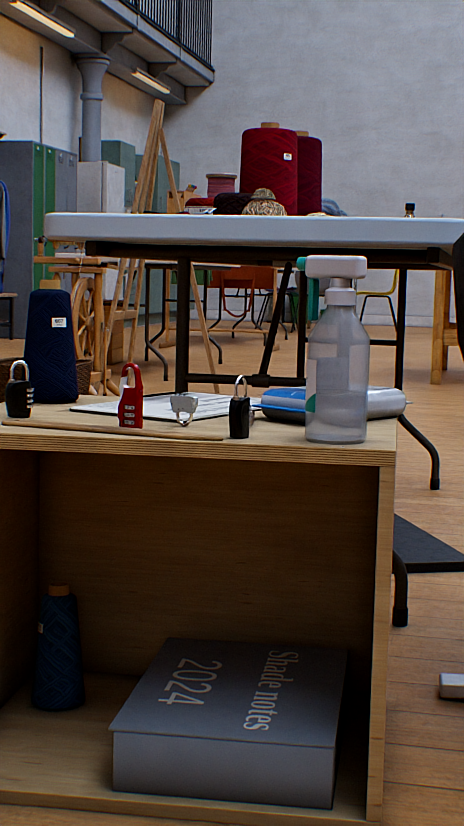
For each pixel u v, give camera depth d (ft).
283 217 6.548
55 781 4.760
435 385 23.668
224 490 5.871
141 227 6.717
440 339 23.826
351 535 5.806
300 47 52.294
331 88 52.202
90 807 4.631
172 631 5.988
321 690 5.144
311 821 4.511
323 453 4.350
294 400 5.024
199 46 50.914
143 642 6.016
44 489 6.001
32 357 5.533
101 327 17.833
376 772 4.454
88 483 5.965
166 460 5.895
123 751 4.657
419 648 6.782
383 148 52.009
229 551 5.901
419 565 8.522
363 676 5.875
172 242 7.109
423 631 7.112
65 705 5.520
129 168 45.949
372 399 5.162
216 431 4.716
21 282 35.712
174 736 4.622
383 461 4.322
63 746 5.112
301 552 5.850
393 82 51.622
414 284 52.352
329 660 5.549
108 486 5.952
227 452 4.400
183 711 4.857
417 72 51.367
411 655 6.653
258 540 5.874
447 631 7.124
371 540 5.795
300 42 52.271
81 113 43.519
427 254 6.724
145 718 4.771
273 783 4.585
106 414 5.150
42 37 39.456
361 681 5.879
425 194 51.843
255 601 5.910
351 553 5.816
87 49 41.021
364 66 51.807
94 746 5.120
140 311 45.459
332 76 52.138
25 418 4.978
